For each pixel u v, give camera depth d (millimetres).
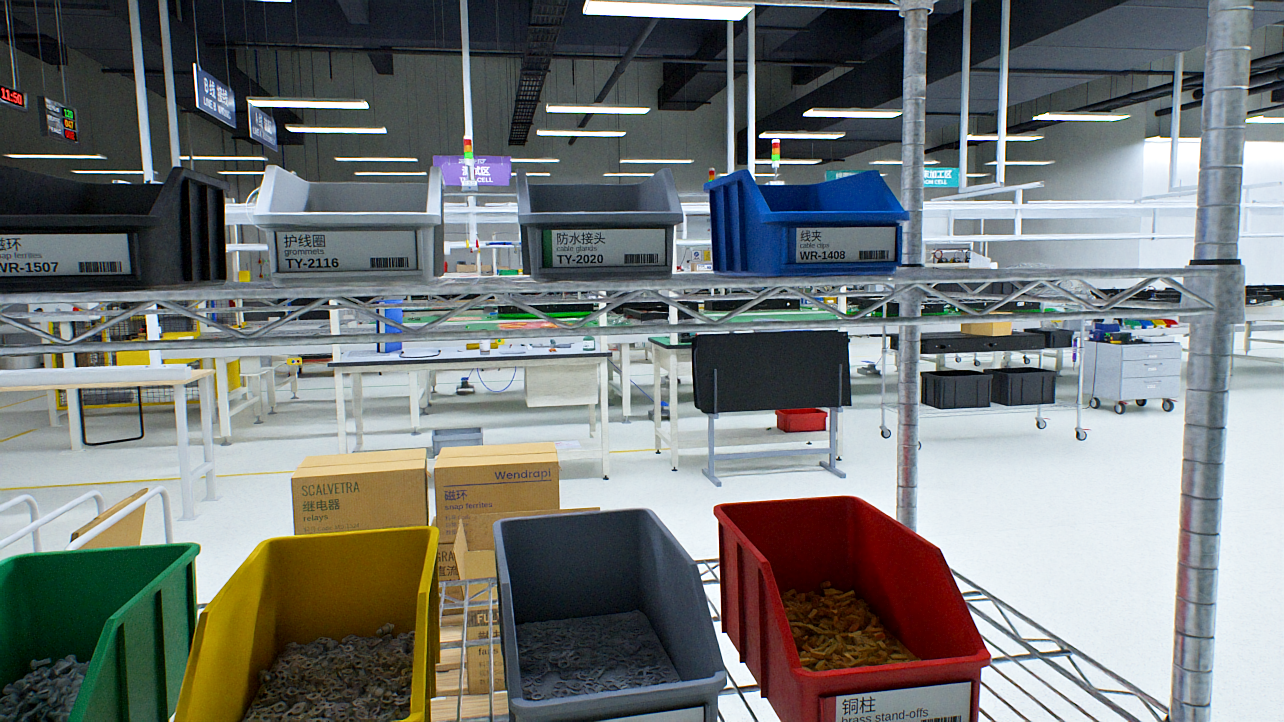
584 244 503
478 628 2164
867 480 4817
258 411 6997
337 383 4579
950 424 6425
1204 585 581
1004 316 527
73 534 2118
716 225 655
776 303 8587
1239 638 2758
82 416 6036
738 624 707
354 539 718
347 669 657
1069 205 7670
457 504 2639
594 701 535
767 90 16540
